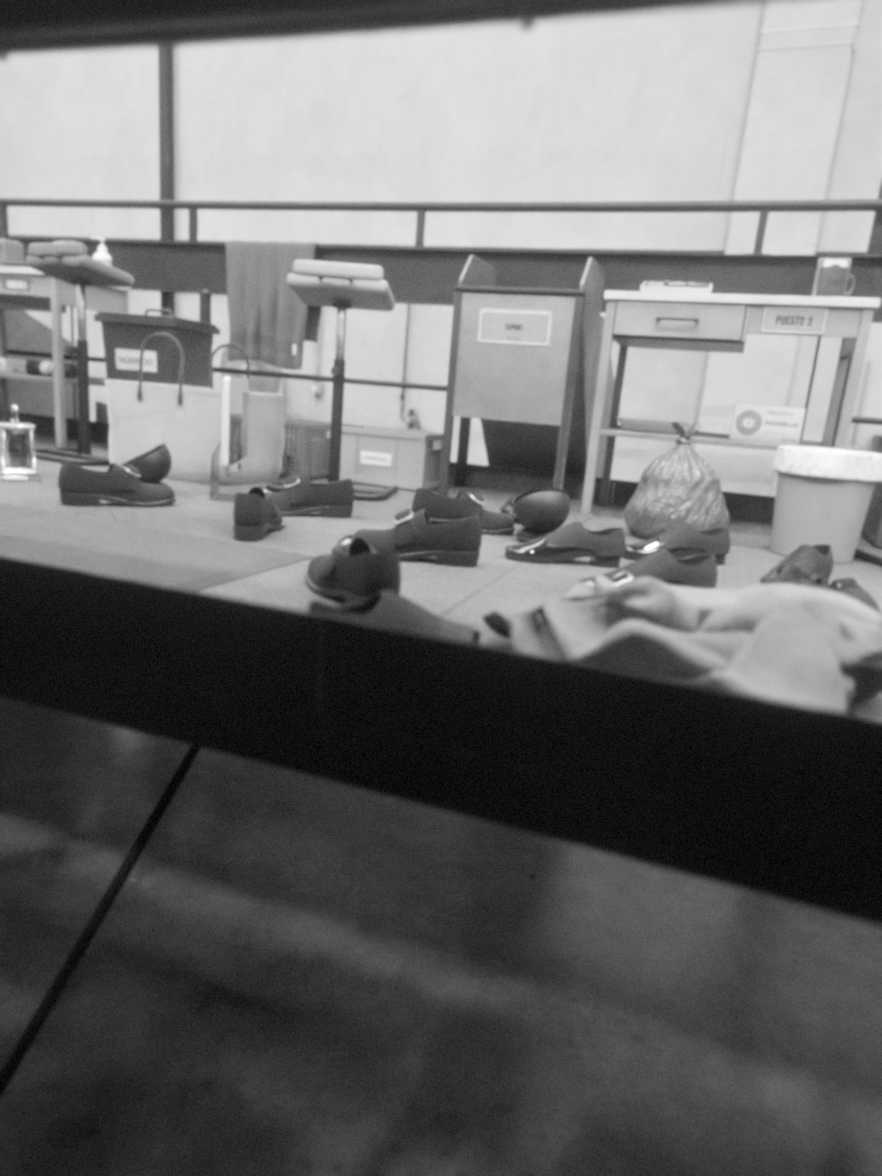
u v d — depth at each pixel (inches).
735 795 31.60
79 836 103.86
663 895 101.58
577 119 178.99
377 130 194.68
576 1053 75.76
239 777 122.44
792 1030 81.13
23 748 126.26
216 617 38.58
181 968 82.31
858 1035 81.34
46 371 142.48
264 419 112.51
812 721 30.08
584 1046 76.66
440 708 35.35
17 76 226.40
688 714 31.62
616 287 119.75
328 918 91.72
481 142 186.91
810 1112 71.82
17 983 78.81
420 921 92.52
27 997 77.19
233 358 140.57
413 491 120.82
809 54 145.90
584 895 100.11
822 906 31.46
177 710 40.75
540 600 59.46
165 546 65.09
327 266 101.97
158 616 39.78
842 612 45.43
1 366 145.53
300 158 202.67
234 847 104.07
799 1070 76.27
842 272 94.78
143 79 213.39
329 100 197.34
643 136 175.12
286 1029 75.68
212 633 38.85
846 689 38.92
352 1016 77.84
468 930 91.67
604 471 121.77
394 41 189.41
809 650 38.84
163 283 146.23
